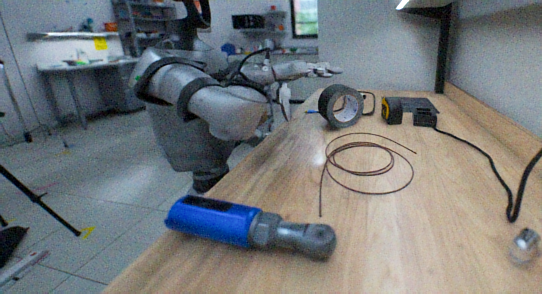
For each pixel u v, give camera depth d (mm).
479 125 591
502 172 386
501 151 456
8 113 2387
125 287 208
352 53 1001
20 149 2230
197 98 288
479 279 214
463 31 814
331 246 229
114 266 1059
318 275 223
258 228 240
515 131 440
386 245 255
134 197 1551
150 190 1627
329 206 317
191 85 294
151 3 4078
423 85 987
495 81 588
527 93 460
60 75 2847
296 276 222
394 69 989
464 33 804
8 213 1364
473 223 282
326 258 241
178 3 4209
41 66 2636
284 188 356
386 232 272
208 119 285
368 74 1014
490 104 611
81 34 3059
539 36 428
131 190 1625
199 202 266
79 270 1030
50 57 2741
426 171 395
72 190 1612
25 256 1083
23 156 2090
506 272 220
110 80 3199
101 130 2732
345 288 210
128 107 3276
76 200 1508
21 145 2320
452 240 259
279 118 3093
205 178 536
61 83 2860
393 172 394
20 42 2467
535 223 277
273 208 314
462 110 712
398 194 339
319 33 1001
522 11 480
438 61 894
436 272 223
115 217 1368
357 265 232
